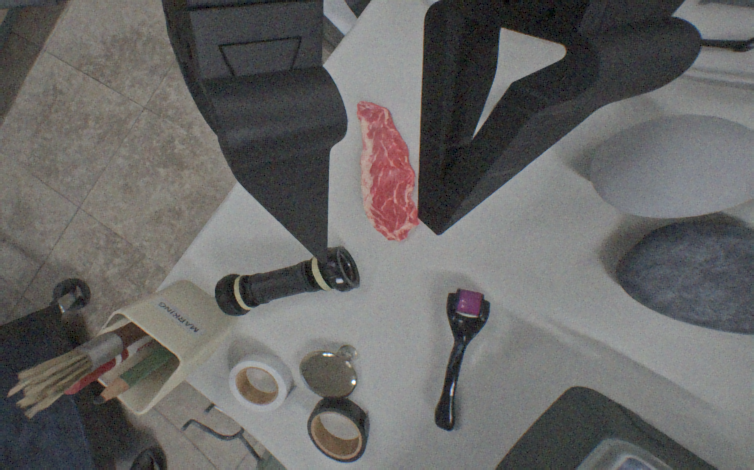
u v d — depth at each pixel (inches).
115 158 53.96
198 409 50.29
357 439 15.04
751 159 9.95
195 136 50.02
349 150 15.16
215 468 49.56
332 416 15.50
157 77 51.66
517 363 13.45
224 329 15.63
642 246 11.87
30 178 58.91
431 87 4.93
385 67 14.70
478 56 4.78
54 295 51.69
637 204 10.74
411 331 14.52
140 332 14.17
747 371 12.04
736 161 9.93
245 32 2.54
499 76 13.51
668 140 10.30
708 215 11.96
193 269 17.40
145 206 52.51
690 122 10.49
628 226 12.44
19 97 59.43
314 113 2.67
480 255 13.76
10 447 49.18
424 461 14.48
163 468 51.00
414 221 14.06
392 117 14.64
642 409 12.63
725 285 11.31
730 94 11.83
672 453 11.61
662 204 10.45
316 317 15.66
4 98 60.41
